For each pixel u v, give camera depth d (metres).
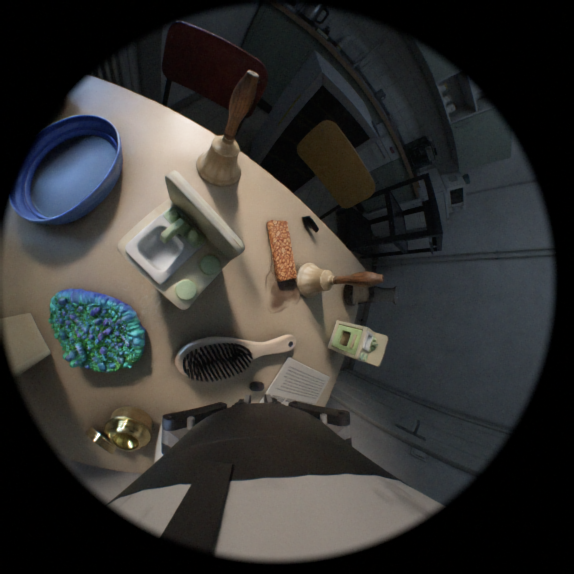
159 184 0.158
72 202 0.087
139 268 0.089
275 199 0.268
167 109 0.140
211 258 0.118
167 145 0.155
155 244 0.102
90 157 0.089
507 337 0.478
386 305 1.770
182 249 0.113
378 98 0.675
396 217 1.127
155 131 0.139
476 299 0.846
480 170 0.706
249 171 0.236
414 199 1.295
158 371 0.158
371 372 1.539
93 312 0.102
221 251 0.124
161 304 0.168
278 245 0.254
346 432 0.063
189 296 0.108
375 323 1.800
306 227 0.313
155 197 0.157
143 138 0.132
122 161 0.118
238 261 0.229
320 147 0.418
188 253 0.107
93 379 0.103
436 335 1.108
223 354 0.175
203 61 0.159
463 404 0.591
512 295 0.517
